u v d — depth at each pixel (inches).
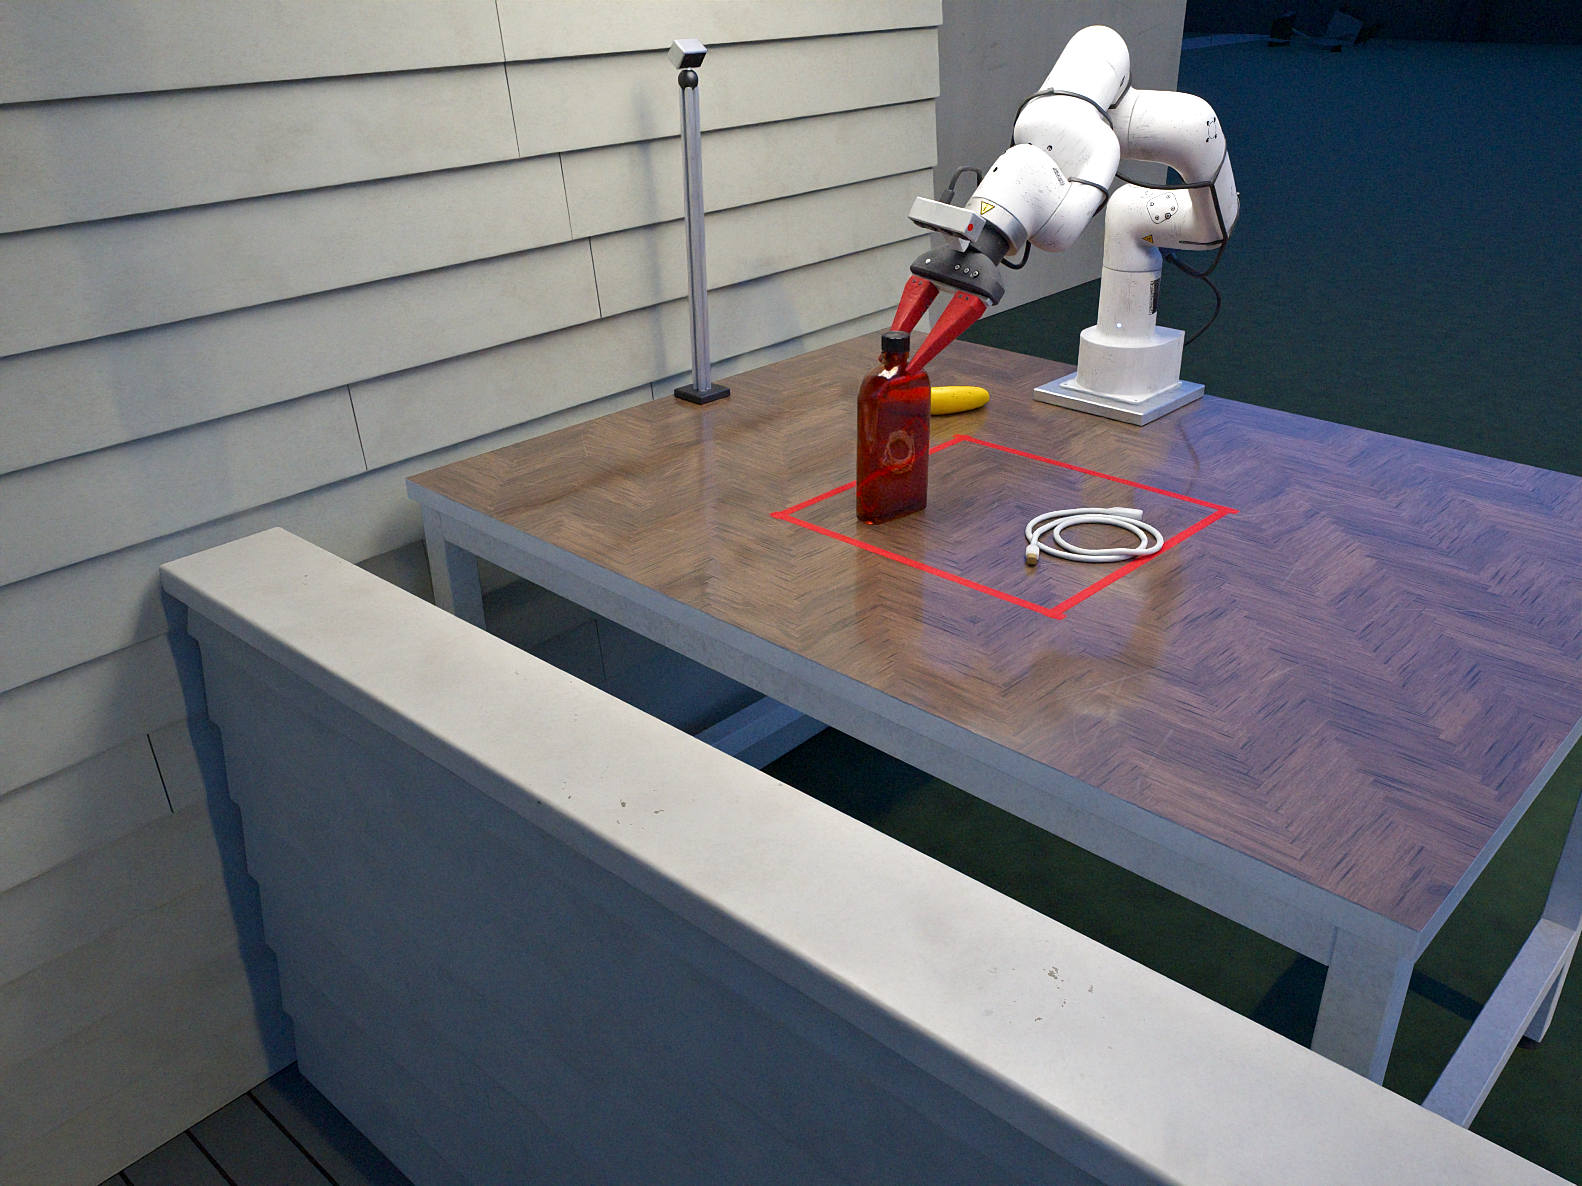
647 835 39.67
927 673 46.64
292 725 55.00
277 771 58.39
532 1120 52.54
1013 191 55.28
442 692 47.45
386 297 62.79
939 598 51.96
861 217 87.27
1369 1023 36.76
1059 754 41.89
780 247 82.11
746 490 62.50
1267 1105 30.22
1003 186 55.36
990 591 52.45
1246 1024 32.48
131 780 60.17
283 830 59.62
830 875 37.87
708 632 51.41
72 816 58.51
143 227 53.60
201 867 64.06
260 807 60.73
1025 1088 30.77
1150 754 41.83
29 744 56.09
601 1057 45.98
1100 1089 30.70
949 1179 34.73
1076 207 55.83
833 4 79.36
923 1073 33.91
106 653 57.29
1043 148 57.31
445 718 45.84
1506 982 65.04
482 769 43.38
